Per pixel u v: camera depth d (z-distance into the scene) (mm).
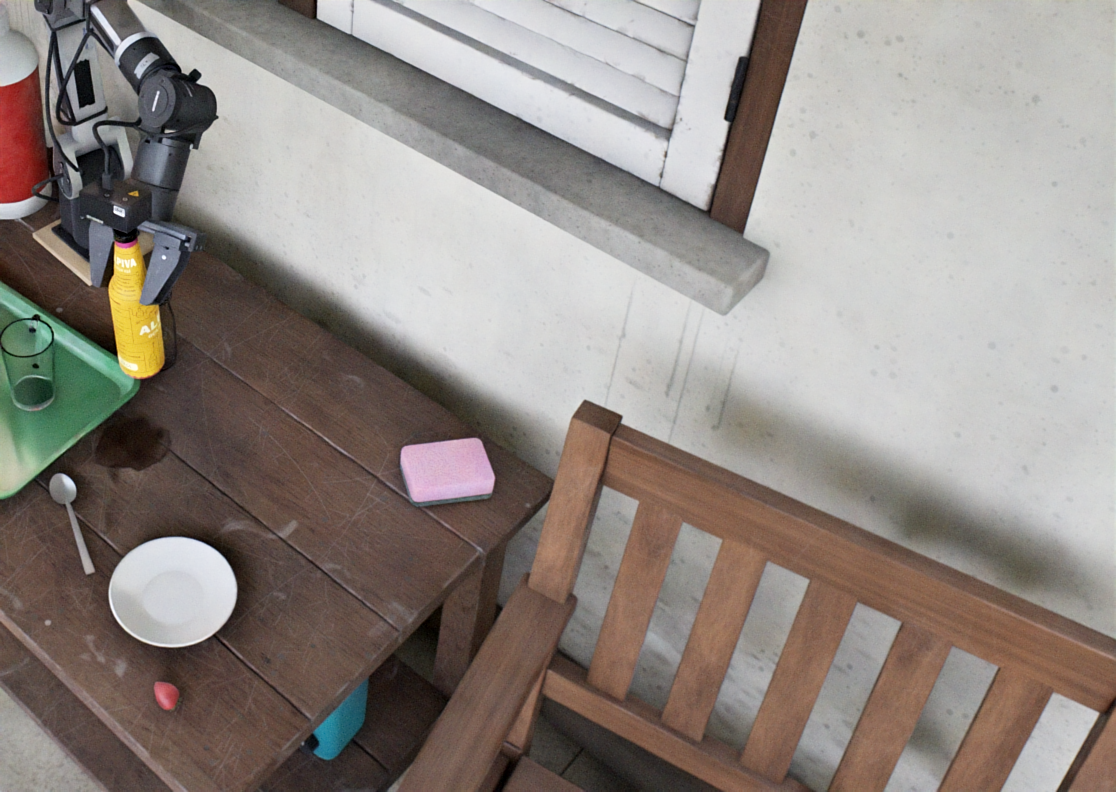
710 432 1573
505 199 1646
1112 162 1129
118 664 1480
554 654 1520
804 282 1394
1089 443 1249
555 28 1498
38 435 1723
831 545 1261
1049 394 1257
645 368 1602
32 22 2235
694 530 1659
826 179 1326
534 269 1662
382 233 1836
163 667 1476
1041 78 1141
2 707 2071
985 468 1337
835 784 1360
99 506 1641
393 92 1633
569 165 1521
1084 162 1145
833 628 1300
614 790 1952
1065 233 1182
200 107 1592
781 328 1439
